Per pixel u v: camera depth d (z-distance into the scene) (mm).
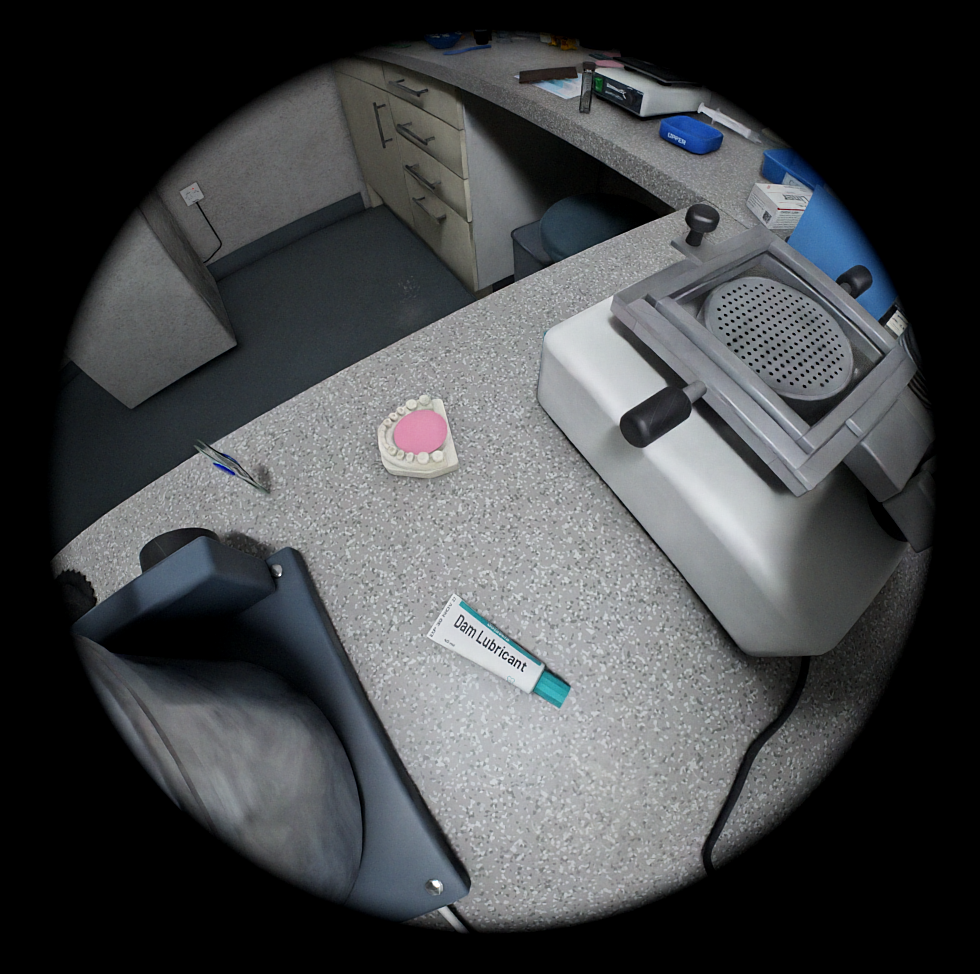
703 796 235
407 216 1628
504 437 352
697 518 228
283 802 155
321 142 1600
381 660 282
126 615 207
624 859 222
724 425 236
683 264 248
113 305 1135
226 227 1658
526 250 1246
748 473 223
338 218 1942
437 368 386
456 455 334
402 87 957
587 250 448
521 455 344
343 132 1616
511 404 365
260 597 275
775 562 201
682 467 228
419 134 1129
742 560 210
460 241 1328
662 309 228
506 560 308
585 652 278
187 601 222
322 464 349
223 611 258
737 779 233
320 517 329
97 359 1229
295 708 222
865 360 254
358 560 313
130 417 1515
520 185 1191
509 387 373
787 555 202
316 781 188
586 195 908
